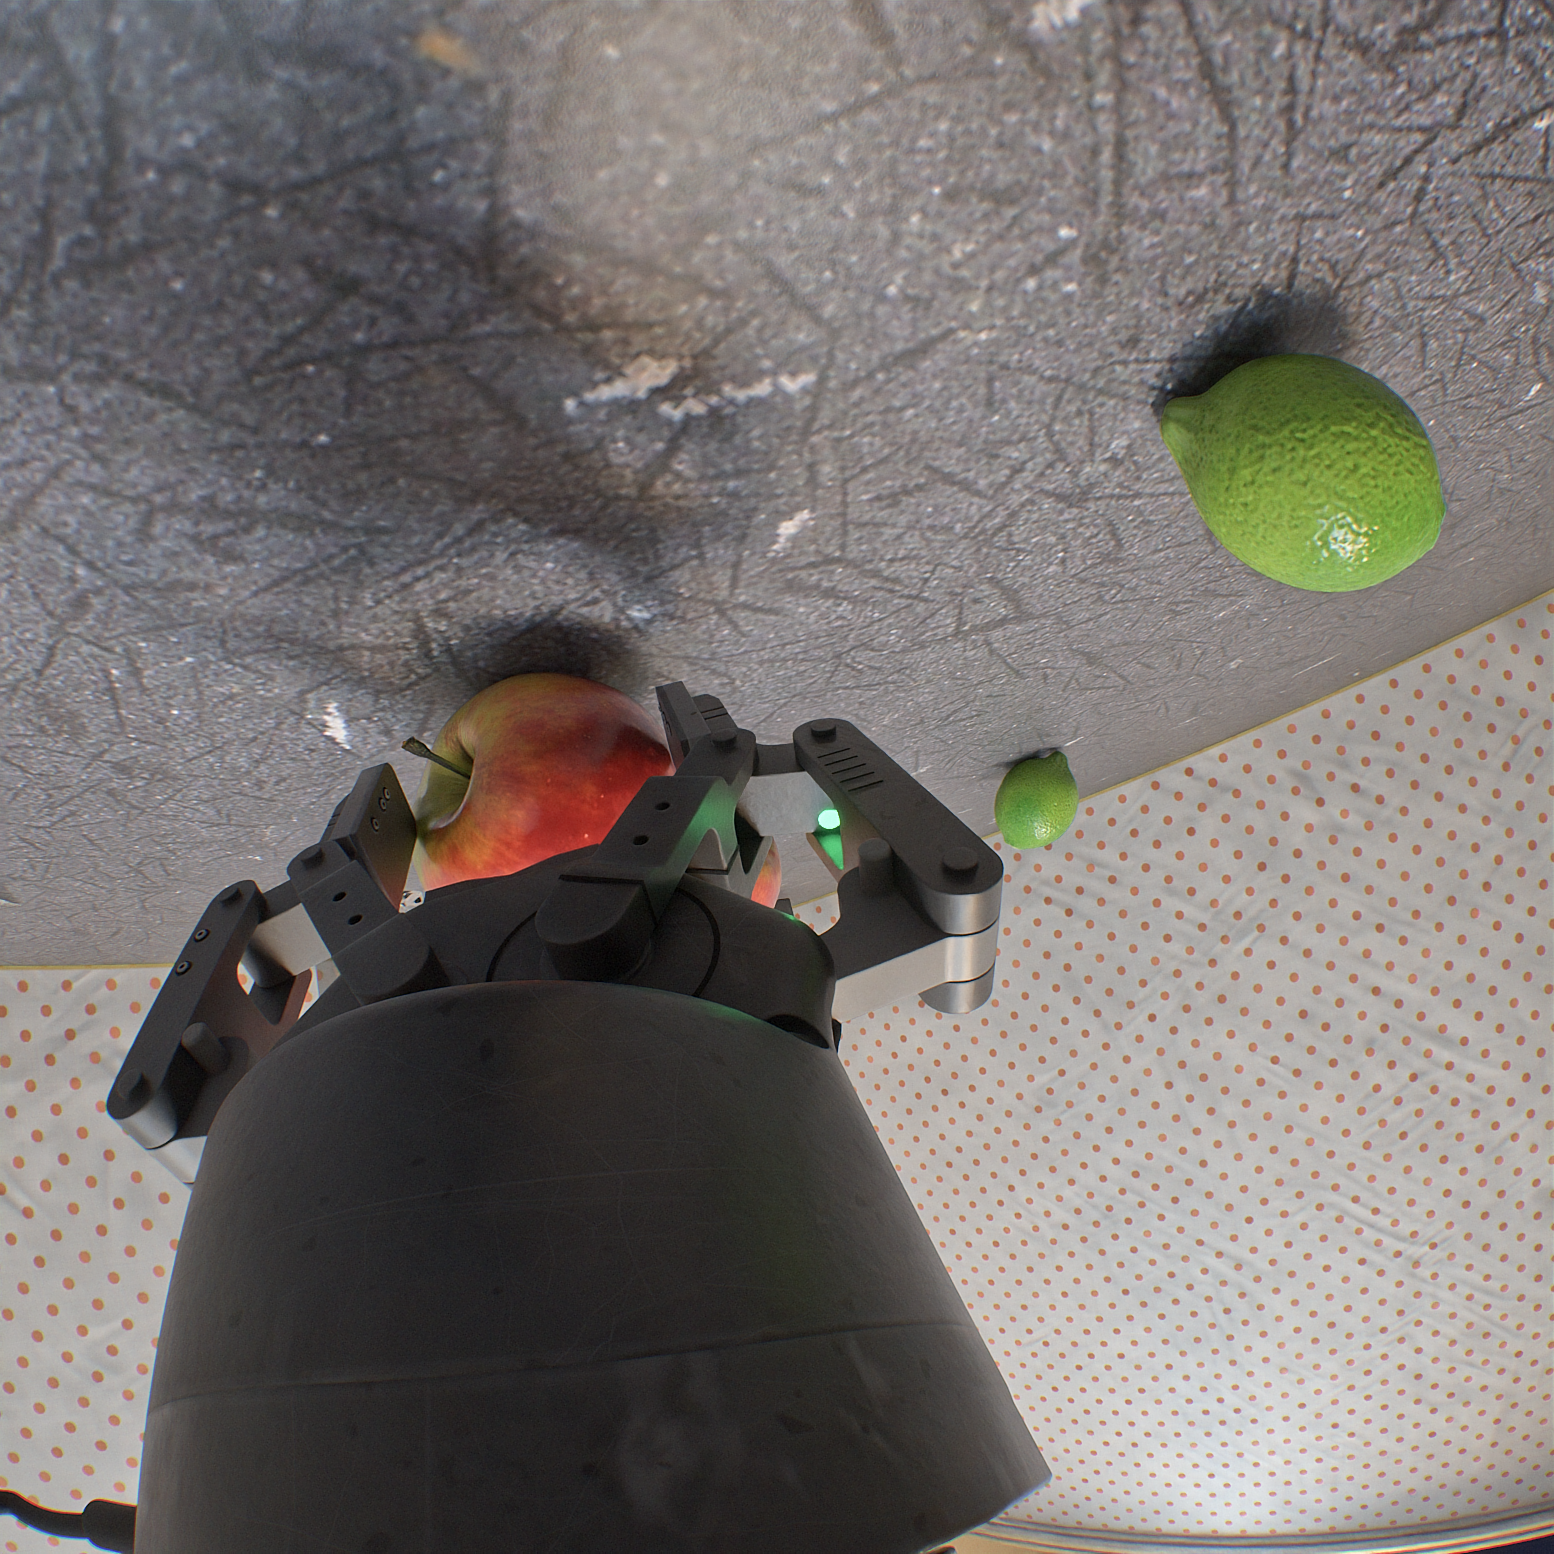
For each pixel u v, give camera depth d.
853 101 0.061
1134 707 0.376
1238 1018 0.540
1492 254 0.073
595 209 0.070
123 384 0.064
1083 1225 0.612
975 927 0.089
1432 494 0.091
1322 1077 0.479
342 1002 0.084
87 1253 0.271
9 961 0.296
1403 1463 0.310
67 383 0.058
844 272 0.089
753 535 0.152
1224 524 0.122
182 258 0.052
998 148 0.069
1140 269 0.091
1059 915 0.670
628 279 0.082
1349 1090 0.459
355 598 0.132
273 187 0.050
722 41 0.050
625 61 0.051
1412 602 0.304
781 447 0.126
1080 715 0.364
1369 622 0.323
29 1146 0.271
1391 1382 0.355
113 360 0.059
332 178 0.053
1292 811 0.522
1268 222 0.079
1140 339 0.109
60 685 0.114
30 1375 0.192
